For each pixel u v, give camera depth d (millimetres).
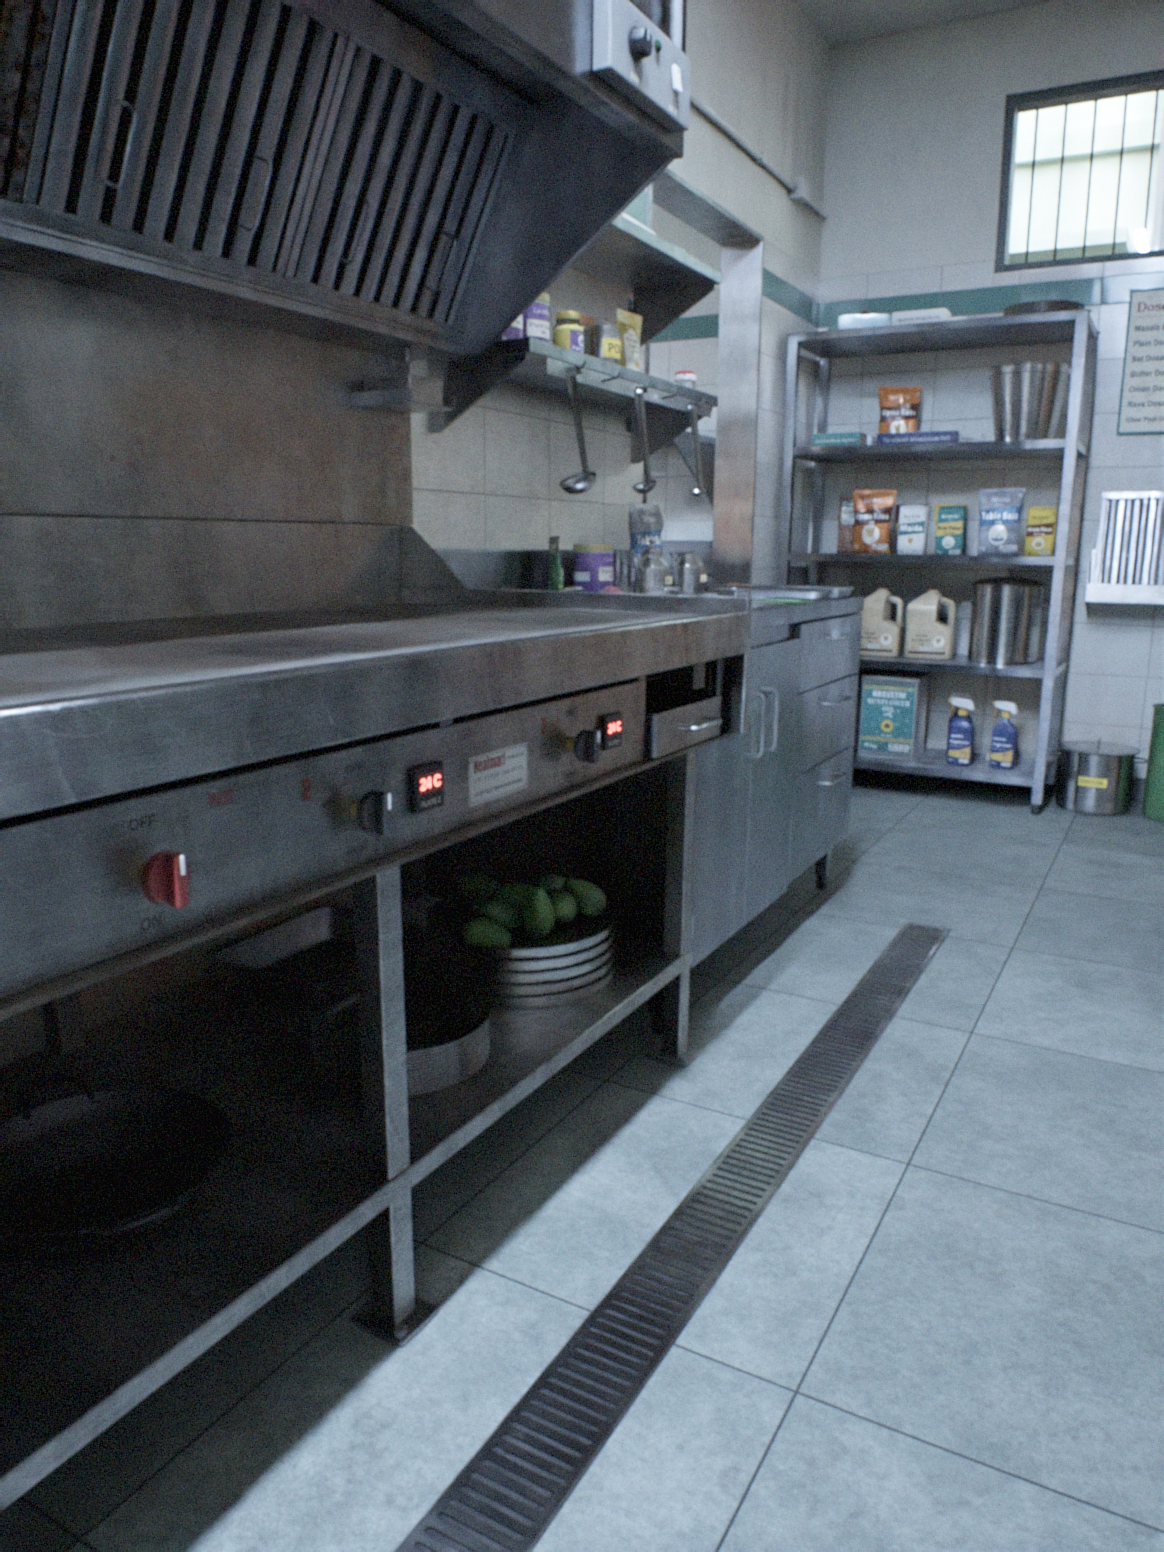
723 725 1946
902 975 2501
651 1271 1470
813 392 4555
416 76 1725
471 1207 1612
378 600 2200
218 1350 1314
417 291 2015
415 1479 1132
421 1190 1654
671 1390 1259
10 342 1503
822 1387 1263
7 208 1325
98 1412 947
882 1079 2011
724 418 4064
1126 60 3801
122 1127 1330
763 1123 1850
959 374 4282
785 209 4062
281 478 1981
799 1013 2298
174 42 1407
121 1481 1122
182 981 1935
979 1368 1292
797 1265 1484
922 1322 1372
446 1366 1294
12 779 721
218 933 940
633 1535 1068
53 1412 939
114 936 866
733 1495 1115
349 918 2069
